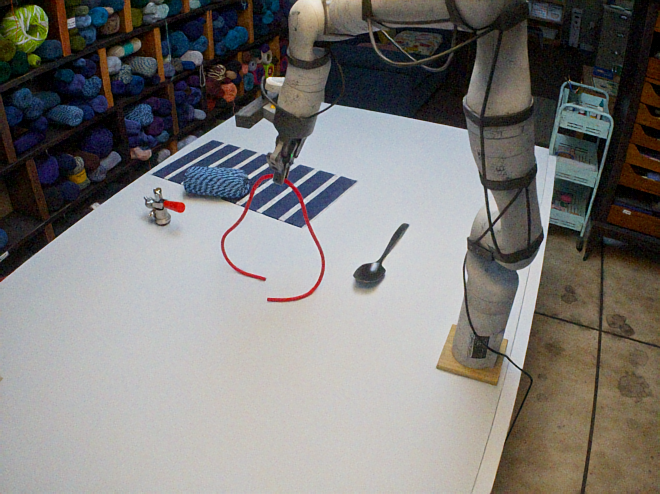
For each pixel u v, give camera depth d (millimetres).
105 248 1269
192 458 801
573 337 2086
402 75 3450
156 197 1309
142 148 2156
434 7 530
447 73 4567
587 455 1606
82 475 750
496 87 603
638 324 2139
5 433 794
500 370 953
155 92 2231
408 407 901
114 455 791
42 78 1684
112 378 929
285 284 1171
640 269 2477
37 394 878
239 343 1021
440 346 1023
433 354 1006
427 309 1111
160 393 909
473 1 487
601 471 1542
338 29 711
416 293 1154
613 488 1480
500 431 857
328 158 1685
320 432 856
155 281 1169
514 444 1666
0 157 1521
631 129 2073
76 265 1209
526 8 532
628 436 1650
